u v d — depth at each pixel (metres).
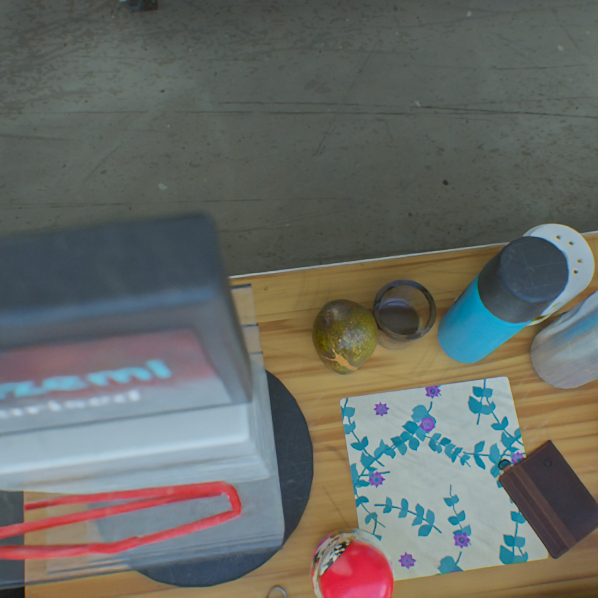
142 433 0.314
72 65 1.788
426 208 1.674
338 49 1.810
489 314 0.621
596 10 1.854
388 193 1.685
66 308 0.155
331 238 1.648
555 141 1.733
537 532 0.726
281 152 1.717
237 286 0.440
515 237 1.653
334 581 0.571
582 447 0.757
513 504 0.737
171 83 1.774
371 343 0.717
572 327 0.666
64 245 0.159
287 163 1.708
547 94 1.774
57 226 1.652
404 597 0.709
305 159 1.712
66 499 0.369
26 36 1.814
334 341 0.704
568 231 0.703
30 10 1.839
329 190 1.687
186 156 1.711
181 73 1.784
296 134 1.733
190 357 0.206
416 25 1.835
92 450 0.311
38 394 0.228
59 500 0.370
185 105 1.755
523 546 0.724
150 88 1.769
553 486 0.738
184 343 0.189
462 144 1.728
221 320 0.176
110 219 1.658
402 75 1.787
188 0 1.853
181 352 0.199
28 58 1.793
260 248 1.639
